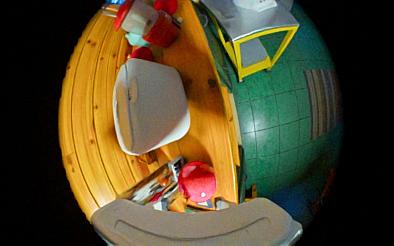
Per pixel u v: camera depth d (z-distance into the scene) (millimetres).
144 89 108
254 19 176
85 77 120
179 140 247
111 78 264
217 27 467
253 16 172
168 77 157
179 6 177
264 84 772
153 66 131
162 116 133
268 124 815
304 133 576
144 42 210
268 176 855
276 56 401
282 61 604
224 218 60
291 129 676
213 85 183
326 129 322
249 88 859
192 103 212
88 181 95
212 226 51
